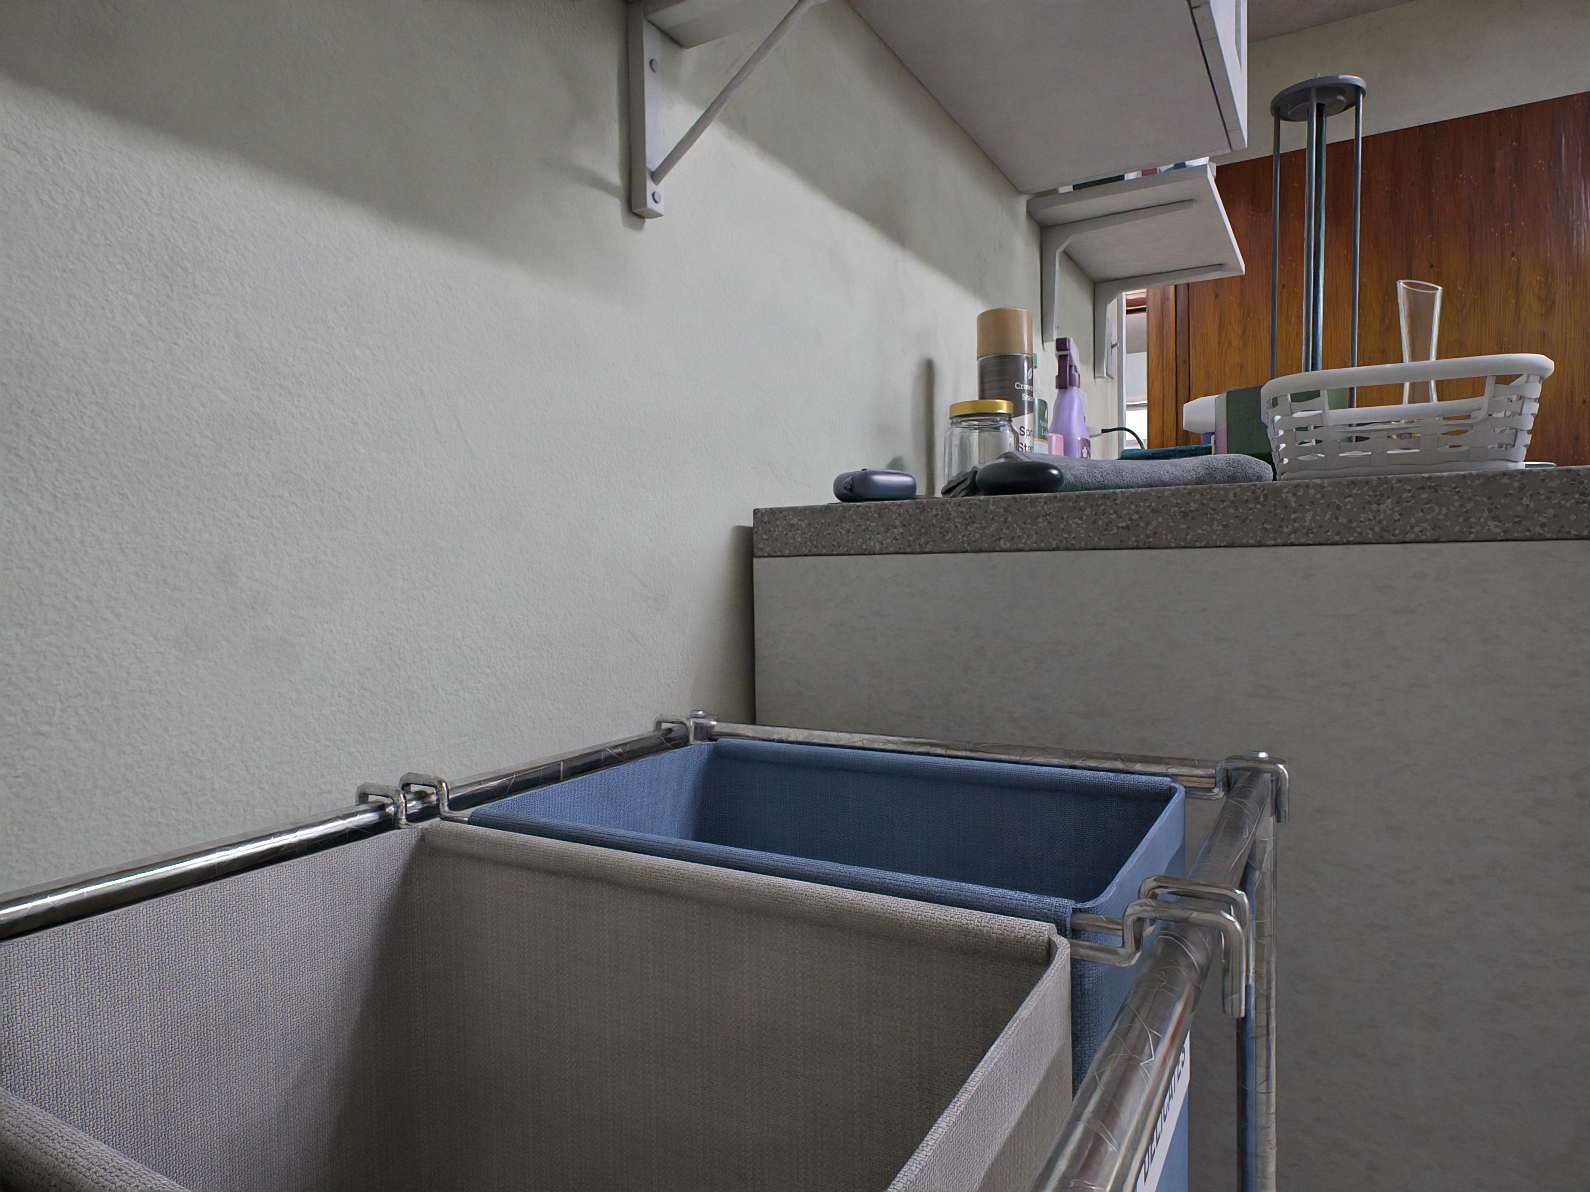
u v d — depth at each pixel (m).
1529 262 2.542
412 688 0.519
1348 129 2.857
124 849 0.397
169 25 0.412
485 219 0.562
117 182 0.394
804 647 0.766
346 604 0.485
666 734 0.632
